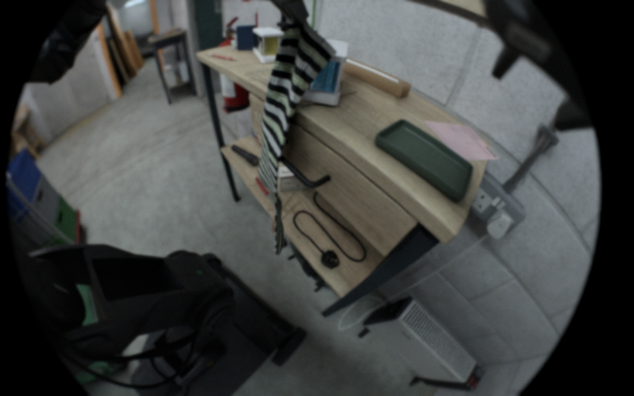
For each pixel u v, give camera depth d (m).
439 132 0.291
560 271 0.196
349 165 0.257
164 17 2.153
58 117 1.703
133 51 3.375
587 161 0.116
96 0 0.073
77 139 1.715
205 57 0.526
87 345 0.093
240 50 0.566
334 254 0.598
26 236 0.382
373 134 0.261
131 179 1.320
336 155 0.268
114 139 1.680
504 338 0.363
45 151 1.554
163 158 1.495
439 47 0.301
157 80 2.896
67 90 1.617
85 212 1.053
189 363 0.425
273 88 0.278
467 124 0.341
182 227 1.109
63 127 1.875
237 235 1.115
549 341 0.187
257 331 0.630
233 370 0.545
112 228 1.021
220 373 0.528
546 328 0.212
